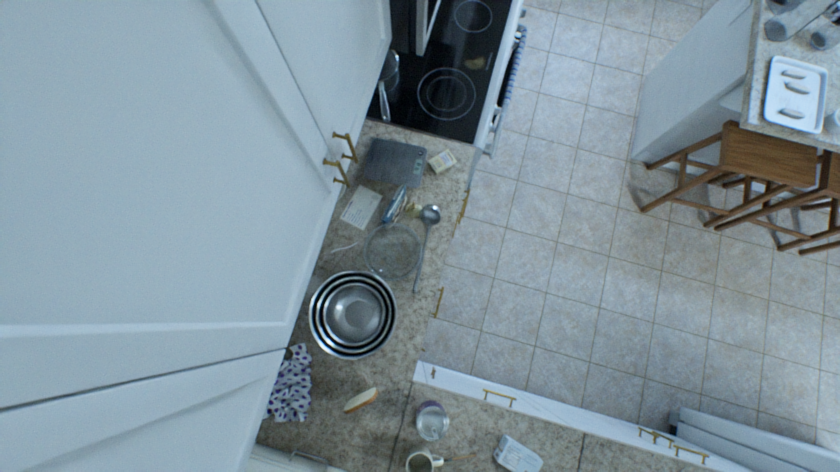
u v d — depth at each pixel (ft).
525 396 5.893
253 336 2.058
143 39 0.944
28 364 0.857
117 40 0.879
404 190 4.110
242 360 2.002
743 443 5.290
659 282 7.328
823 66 4.882
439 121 4.679
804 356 7.066
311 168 2.283
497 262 7.383
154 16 0.957
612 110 8.051
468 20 4.972
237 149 1.472
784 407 6.884
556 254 7.419
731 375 6.989
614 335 7.118
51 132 0.794
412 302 4.243
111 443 1.231
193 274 1.415
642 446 4.307
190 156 1.225
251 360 2.122
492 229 7.511
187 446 1.729
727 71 5.509
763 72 4.858
